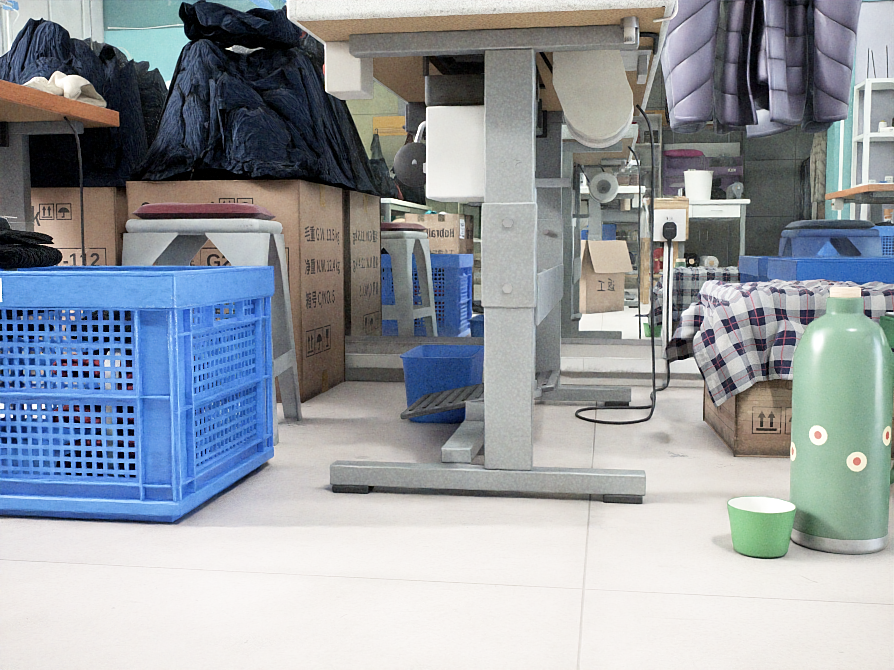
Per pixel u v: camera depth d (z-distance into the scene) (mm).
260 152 2488
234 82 2573
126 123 2845
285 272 2245
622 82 1570
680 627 1042
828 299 1312
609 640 1008
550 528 1409
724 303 1865
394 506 1530
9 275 1423
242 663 955
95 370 1432
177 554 1294
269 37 2682
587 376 2862
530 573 1215
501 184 1533
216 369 1577
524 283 1538
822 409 1283
